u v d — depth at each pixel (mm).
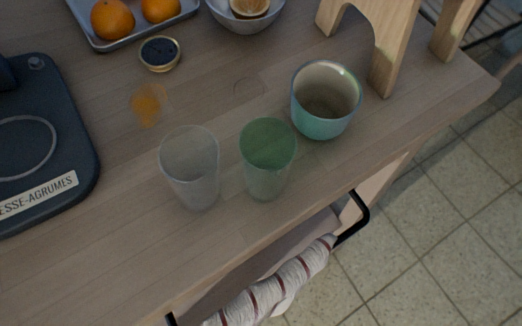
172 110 501
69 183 418
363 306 1241
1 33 551
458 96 542
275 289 459
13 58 506
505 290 1300
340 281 1278
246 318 454
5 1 583
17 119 457
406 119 515
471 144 1609
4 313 368
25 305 370
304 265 478
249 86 531
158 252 402
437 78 558
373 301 1251
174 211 427
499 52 1907
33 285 379
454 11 525
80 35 563
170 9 574
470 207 1453
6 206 401
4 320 365
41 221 406
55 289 378
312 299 1243
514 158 1582
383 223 1398
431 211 1435
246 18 553
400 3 429
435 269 1319
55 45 549
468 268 1328
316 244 501
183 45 565
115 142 470
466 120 1676
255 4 587
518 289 1306
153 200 432
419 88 546
